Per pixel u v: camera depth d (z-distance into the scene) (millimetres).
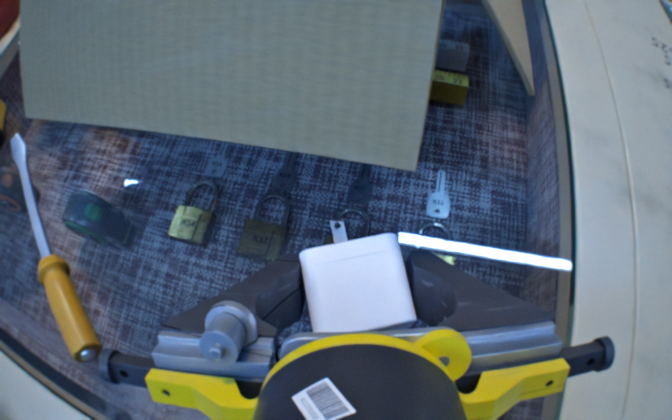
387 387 76
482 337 119
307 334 105
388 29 147
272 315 166
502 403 100
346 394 74
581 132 248
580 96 262
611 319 192
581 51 283
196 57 166
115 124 192
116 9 160
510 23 180
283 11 150
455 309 150
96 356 192
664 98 263
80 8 162
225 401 101
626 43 291
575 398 175
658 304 191
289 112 171
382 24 146
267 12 152
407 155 170
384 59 153
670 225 213
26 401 177
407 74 154
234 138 182
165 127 187
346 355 88
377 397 73
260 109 173
